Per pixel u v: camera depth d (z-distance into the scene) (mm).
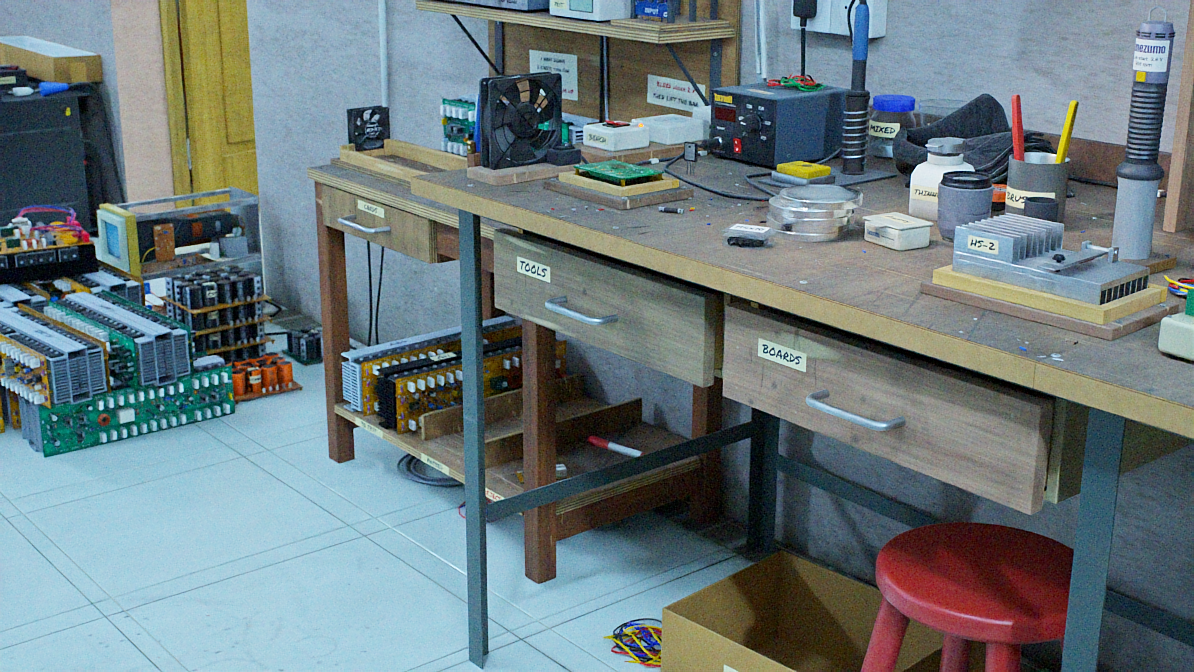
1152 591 2171
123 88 4892
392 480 3040
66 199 4879
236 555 2707
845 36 2430
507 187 2037
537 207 1919
